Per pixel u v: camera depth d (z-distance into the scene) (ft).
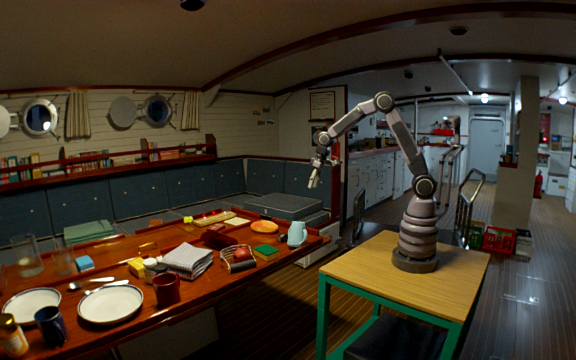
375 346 3.920
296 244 4.012
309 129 12.252
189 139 10.055
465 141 20.993
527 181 8.899
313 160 3.866
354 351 3.860
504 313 5.125
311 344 5.104
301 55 8.040
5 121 5.234
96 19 3.948
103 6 3.610
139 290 2.704
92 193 7.425
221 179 11.009
